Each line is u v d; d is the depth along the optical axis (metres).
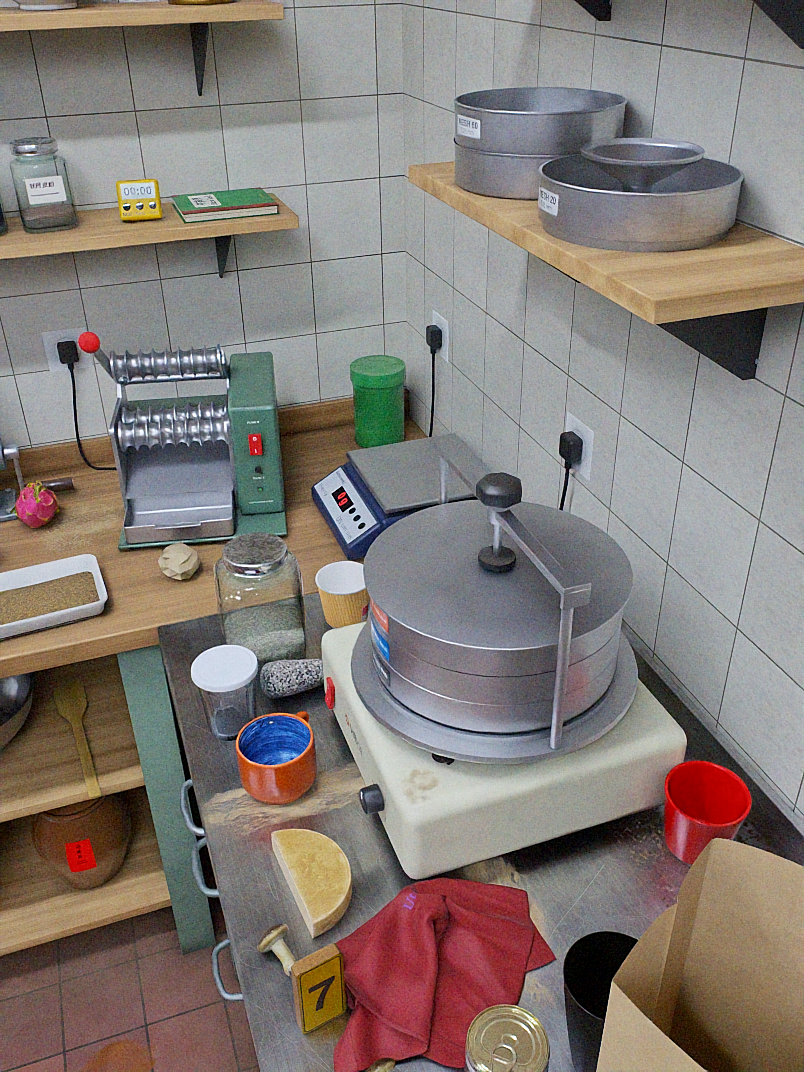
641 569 1.367
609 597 1.081
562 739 1.085
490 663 1.027
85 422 1.988
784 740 1.131
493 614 1.055
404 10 1.791
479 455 1.865
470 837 1.087
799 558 1.045
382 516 1.688
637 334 1.260
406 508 1.680
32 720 1.926
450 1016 0.984
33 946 2.029
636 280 0.862
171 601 1.610
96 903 1.969
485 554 1.134
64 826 1.887
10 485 1.959
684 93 1.077
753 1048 0.864
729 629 1.193
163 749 1.719
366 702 1.142
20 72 1.647
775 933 0.796
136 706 1.652
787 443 1.027
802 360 0.982
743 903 0.799
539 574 1.118
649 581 1.352
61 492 1.931
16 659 1.499
